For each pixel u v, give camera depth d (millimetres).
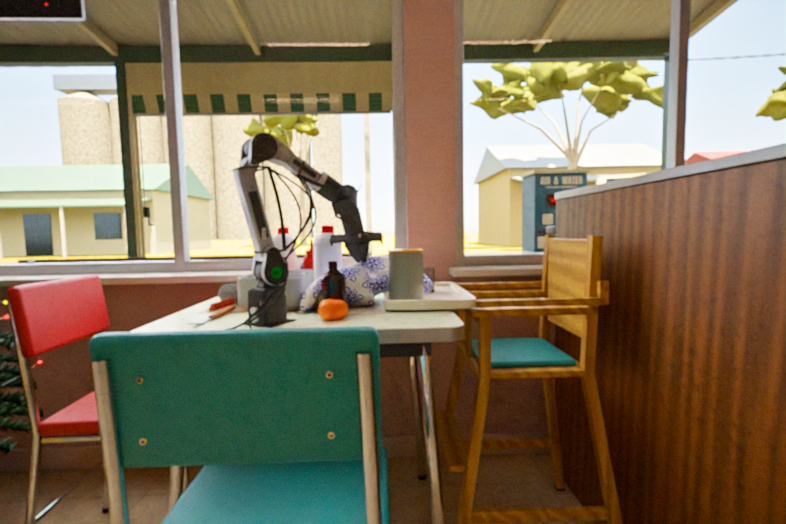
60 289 1332
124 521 621
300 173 1100
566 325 1398
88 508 1626
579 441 1583
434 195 1867
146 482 1784
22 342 1183
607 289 1200
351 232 1233
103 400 580
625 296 1263
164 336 582
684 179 1012
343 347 585
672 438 1074
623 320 1277
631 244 1228
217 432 606
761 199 812
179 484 1081
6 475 1868
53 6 1790
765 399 813
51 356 1879
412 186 1863
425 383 1085
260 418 603
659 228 1104
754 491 843
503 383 1933
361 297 1246
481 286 1580
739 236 862
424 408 1089
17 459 1895
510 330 1916
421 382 1090
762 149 803
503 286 1582
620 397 1303
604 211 1371
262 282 1062
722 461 919
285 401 599
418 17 1814
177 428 603
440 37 1822
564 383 1701
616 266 1308
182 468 1085
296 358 586
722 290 907
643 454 1196
